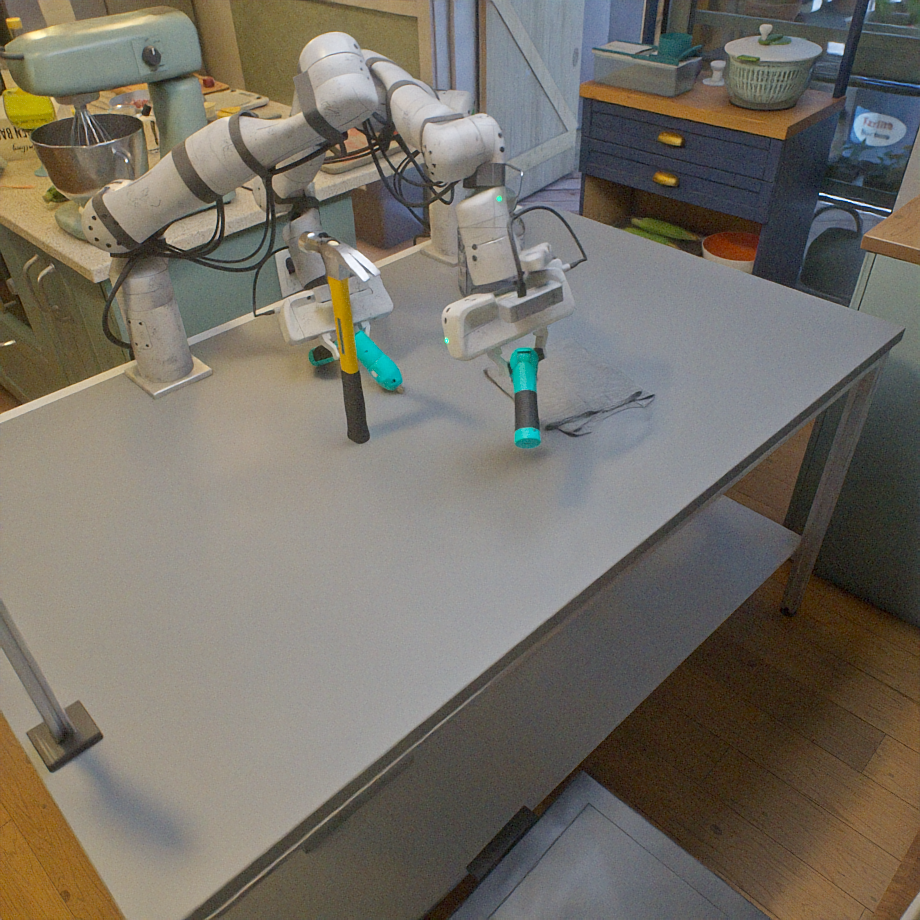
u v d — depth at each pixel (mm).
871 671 1919
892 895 1531
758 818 1652
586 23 4694
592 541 1130
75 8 3849
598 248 1861
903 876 1556
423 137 1066
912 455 1813
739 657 1958
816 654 1959
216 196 1231
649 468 1249
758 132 2261
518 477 1241
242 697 947
